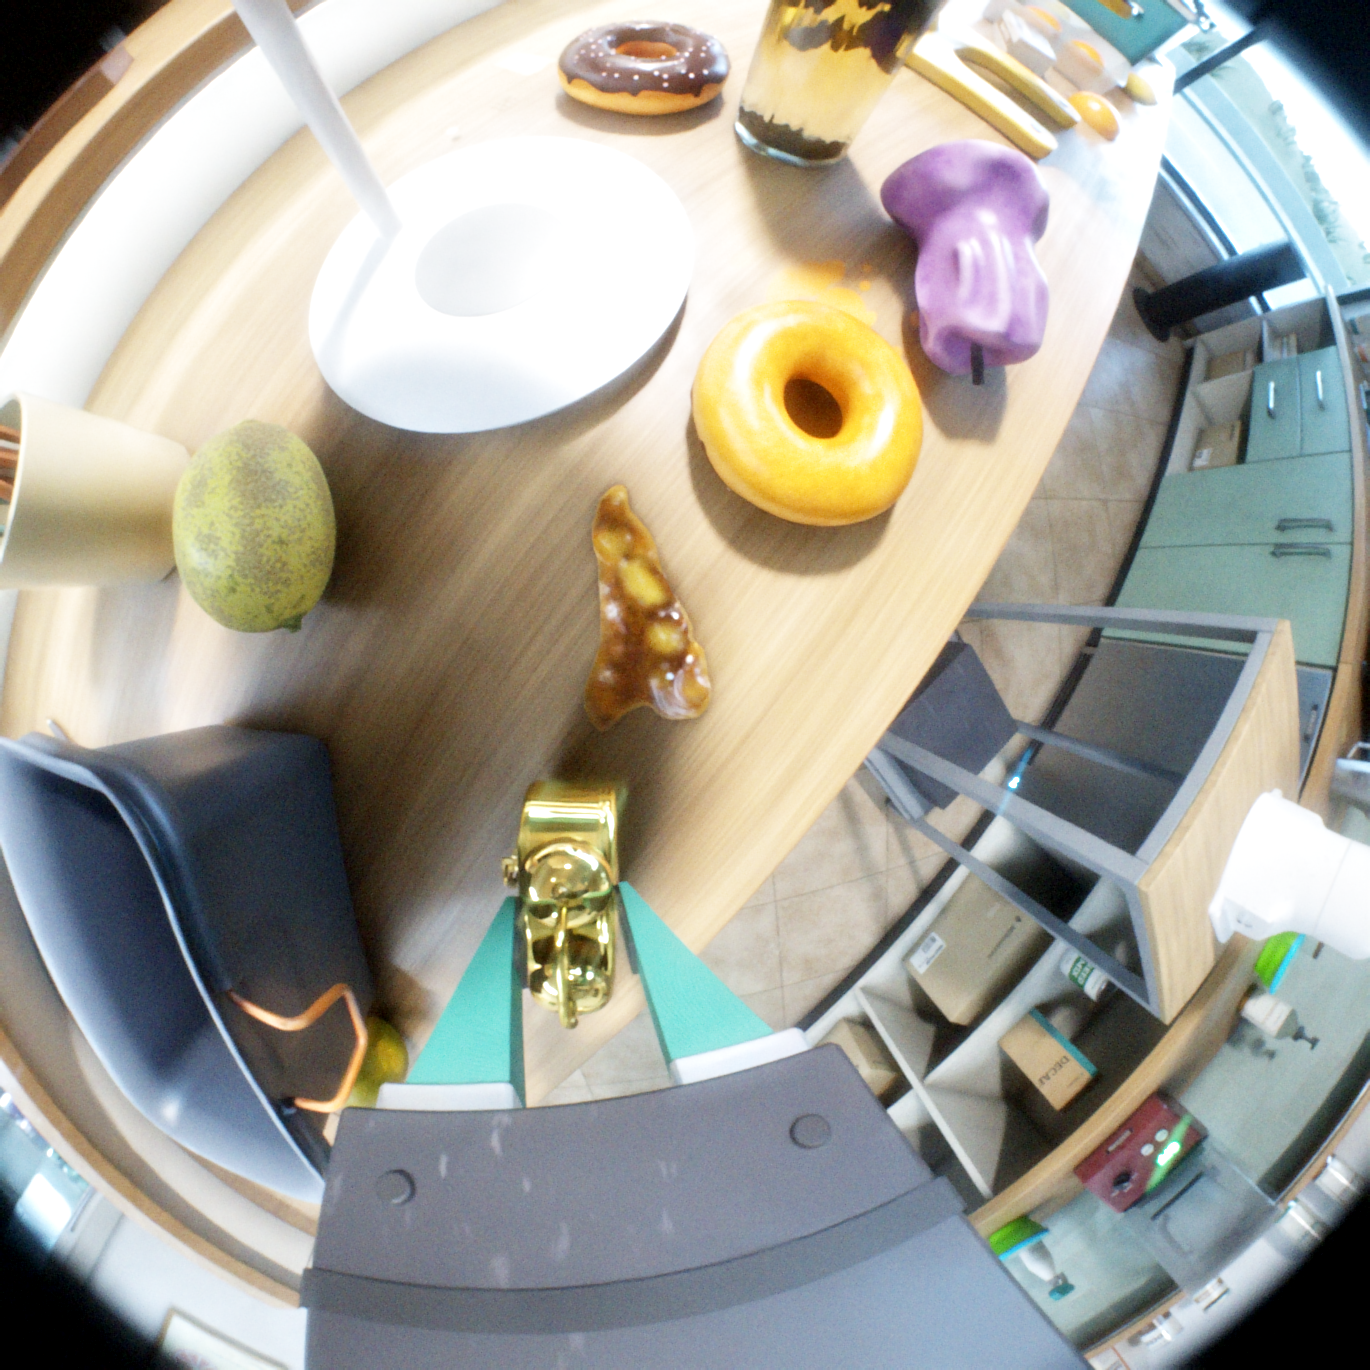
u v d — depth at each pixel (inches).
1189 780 12.49
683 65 5.58
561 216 6.81
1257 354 35.62
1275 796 12.02
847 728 9.37
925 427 8.82
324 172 6.21
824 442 7.25
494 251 6.77
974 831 50.66
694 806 9.19
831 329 6.70
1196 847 11.44
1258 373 30.27
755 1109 2.38
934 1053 40.06
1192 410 45.12
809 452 7.02
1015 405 9.01
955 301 6.67
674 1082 3.22
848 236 8.08
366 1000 8.14
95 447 4.05
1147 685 37.04
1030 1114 33.07
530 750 8.70
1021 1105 34.90
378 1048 7.64
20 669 6.35
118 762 3.29
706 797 9.20
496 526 8.15
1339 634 17.16
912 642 9.33
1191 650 33.90
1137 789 32.72
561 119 6.87
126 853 4.91
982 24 6.69
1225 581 31.61
